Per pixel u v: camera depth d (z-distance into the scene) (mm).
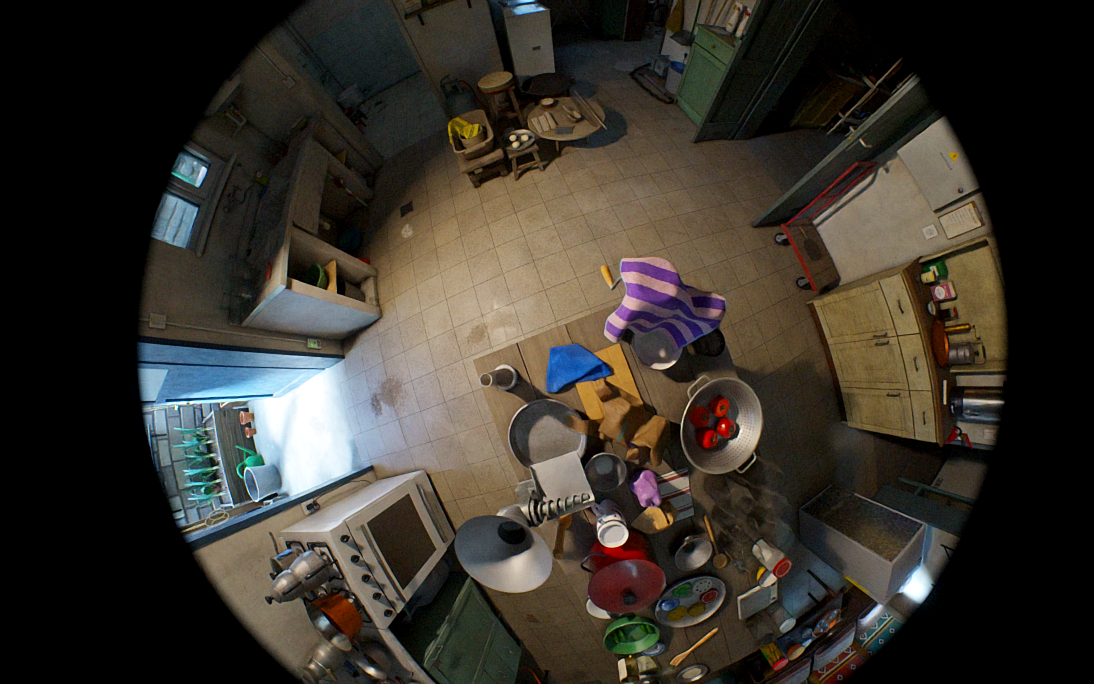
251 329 805
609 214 1625
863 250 1062
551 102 1483
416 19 759
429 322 1566
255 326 818
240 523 418
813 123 1656
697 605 558
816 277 1320
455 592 1085
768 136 1741
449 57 1152
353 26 1071
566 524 577
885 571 464
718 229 1591
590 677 1114
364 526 724
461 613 957
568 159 1708
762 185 1646
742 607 531
